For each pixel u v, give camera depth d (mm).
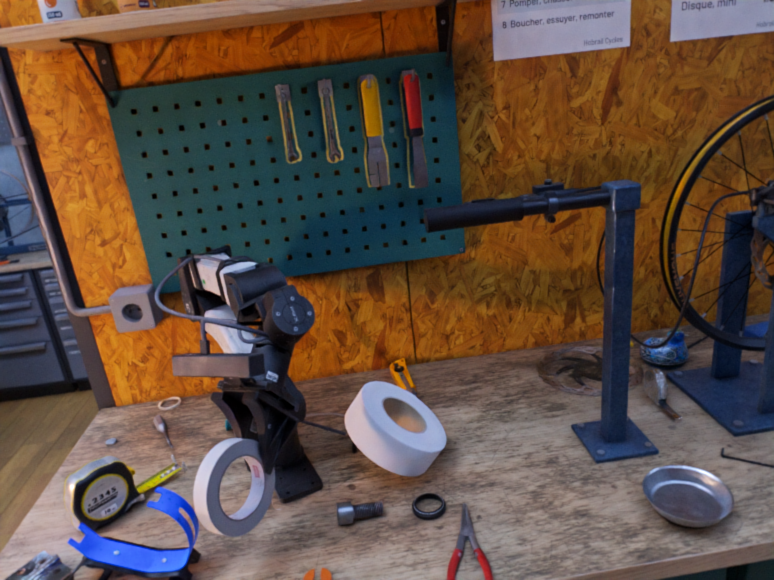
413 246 1142
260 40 1008
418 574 718
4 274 3002
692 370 1076
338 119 1049
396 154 1079
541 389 1093
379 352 1232
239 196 1079
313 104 1036
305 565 751
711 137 843
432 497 842
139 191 1059
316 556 764
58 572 785
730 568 795
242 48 1010
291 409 784
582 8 1037
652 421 959
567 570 697
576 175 1141
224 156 1052
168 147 1038
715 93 1111
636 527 748
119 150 1032
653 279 1233
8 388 3217
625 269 808
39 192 1052
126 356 1183
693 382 1037
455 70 1055
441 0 957
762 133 1147
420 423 923
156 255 1102
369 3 891
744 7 1061
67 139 1033
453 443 965
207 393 1227
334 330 1205
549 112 1095
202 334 711
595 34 1054
